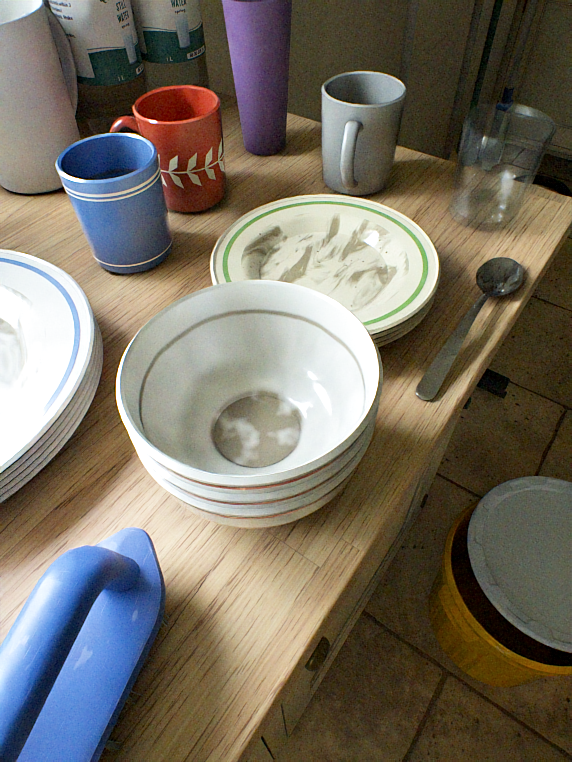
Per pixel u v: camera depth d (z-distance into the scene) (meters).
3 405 0.347
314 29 1.034
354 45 1.176
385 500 0.331
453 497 1.318
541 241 0.499
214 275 0.418
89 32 0.555
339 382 0.316
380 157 0.520
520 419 1.465
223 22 0.837
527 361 1.601
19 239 0.517
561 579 0.891
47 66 0.496
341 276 0.438
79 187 0.407
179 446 0.301
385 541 0.861
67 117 0.541
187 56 0.635
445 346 0.398
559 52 1.961
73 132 0.556
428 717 1.021
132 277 0.476
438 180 0.572
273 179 0.580
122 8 0.559
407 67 1.264
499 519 0.962
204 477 0.232
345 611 0.825
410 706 1.033
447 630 1.013
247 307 0.327
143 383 0.294
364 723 1.017
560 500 0.983
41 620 0.210
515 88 2.117
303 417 0.322
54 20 0.538
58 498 0.336
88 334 0.367
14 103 0.491
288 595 0.295
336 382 0.319
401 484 0.338
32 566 0.308
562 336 1.665
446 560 0.929
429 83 1.609
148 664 0.270
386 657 1.089
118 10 0.556
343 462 0.254
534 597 0.874
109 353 0.416
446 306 0.444
